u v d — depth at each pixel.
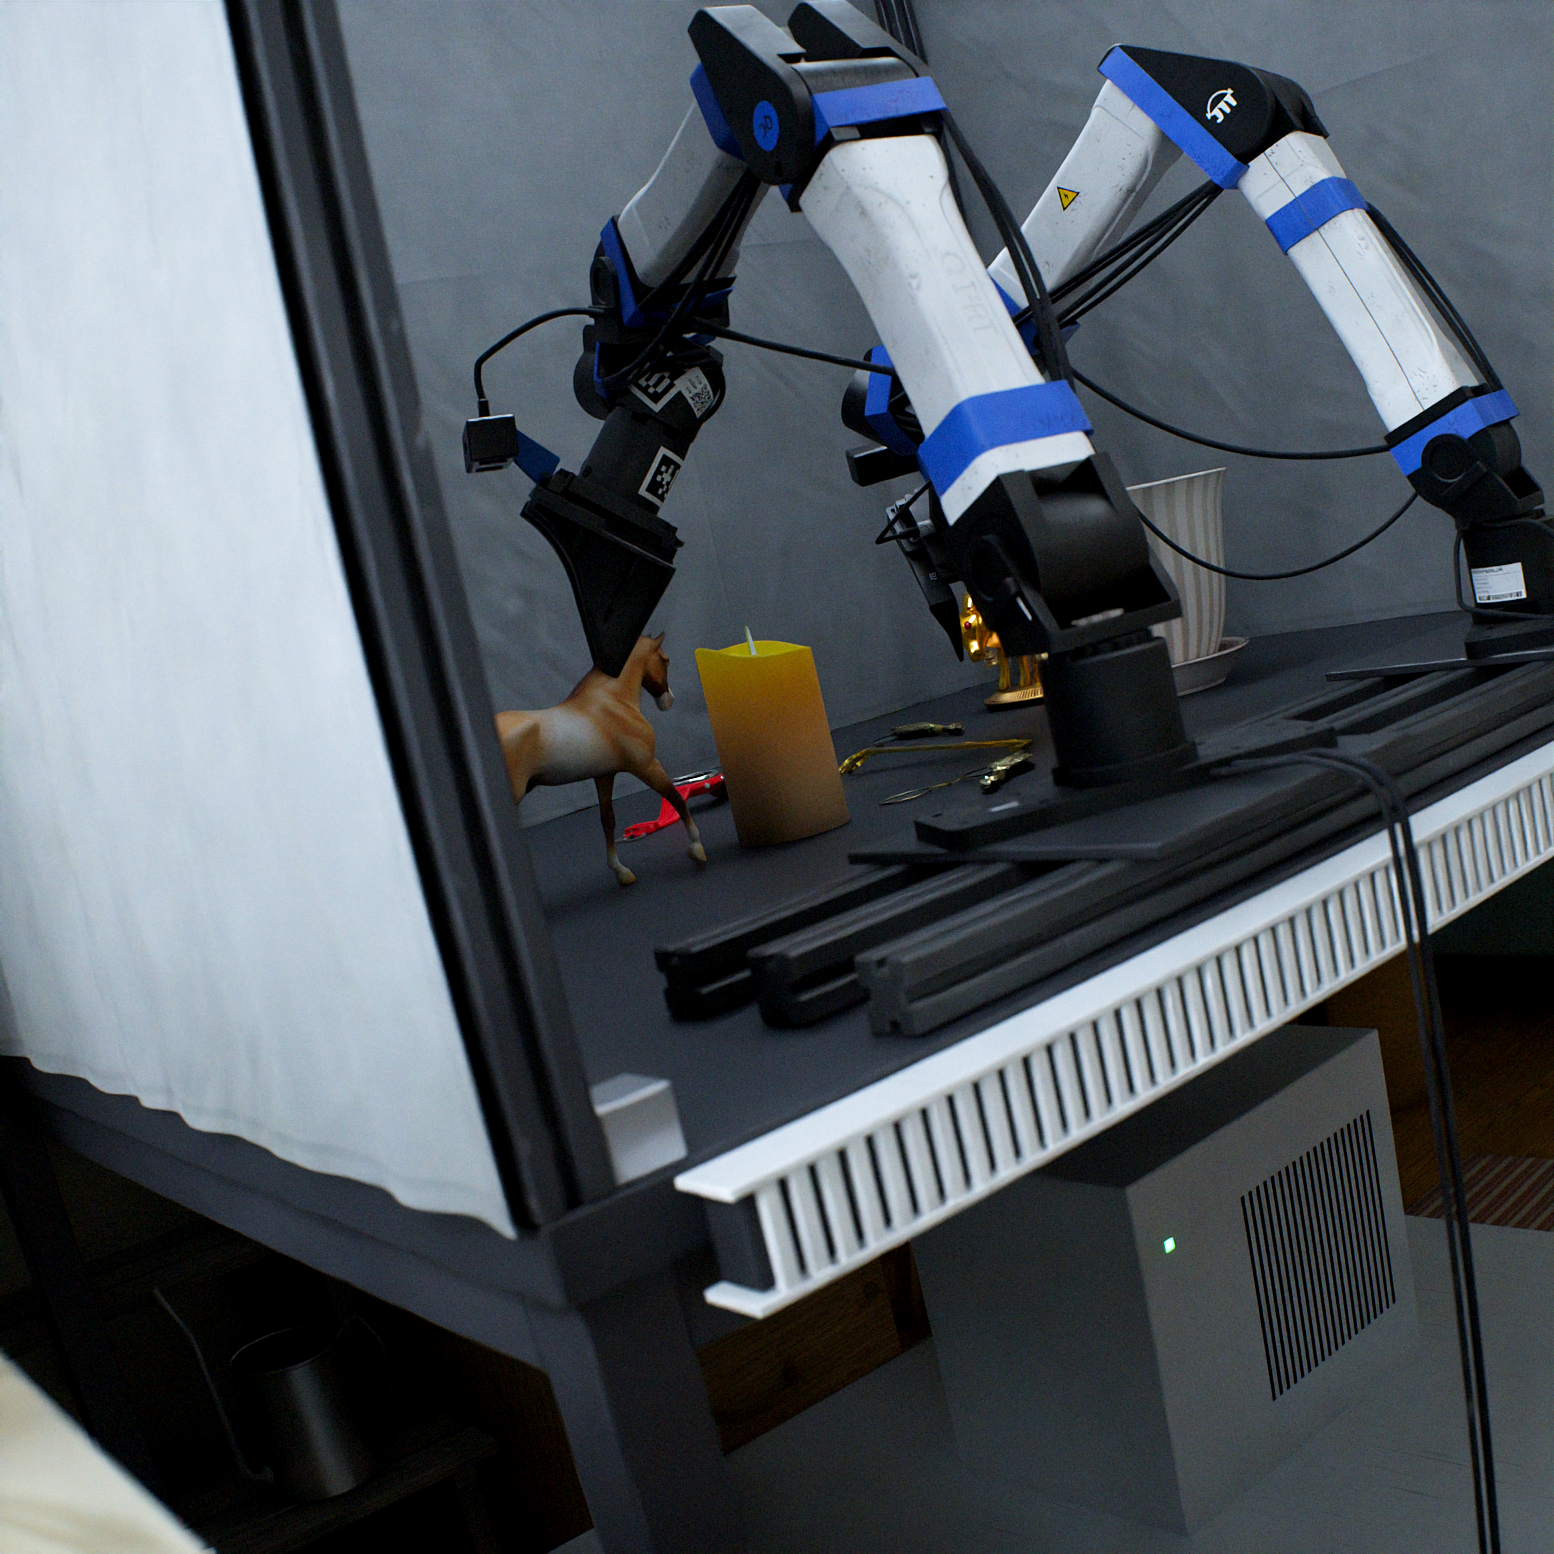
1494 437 1.062
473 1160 0.561
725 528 1.788
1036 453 0.846
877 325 0.900
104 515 0.681
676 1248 0.581
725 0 1.816
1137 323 1.830
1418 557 1.654
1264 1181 1.402
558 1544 1.861
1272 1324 1.406
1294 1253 1.425
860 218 0.881
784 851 1.166
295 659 0.565
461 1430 1.843
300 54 0.521
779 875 1.082
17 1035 1.053
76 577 0.728
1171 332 1.799
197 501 0.602
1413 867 0.742
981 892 0.778
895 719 1.822
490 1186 0.550
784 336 1.848
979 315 0.864
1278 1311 1.411
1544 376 1.494
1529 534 1.066
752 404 1.820
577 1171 0.562
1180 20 1.676
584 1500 1.773
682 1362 0.592
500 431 1.092
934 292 0.862
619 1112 0.572
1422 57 1.491
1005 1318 1.448
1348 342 1.106
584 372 1.216
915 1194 0.608
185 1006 0.752
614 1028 0.793
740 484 1.804
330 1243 0.736
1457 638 1.137
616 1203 0.568
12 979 0.996
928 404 0.880
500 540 1.635
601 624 1.155
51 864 0.873
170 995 0.758
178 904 0.727
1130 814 0.803
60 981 0.923
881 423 1.311
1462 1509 1.269
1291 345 1.693
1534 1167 2.370
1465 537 1.097
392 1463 1.792
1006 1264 1.430
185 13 0.529
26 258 0.696
